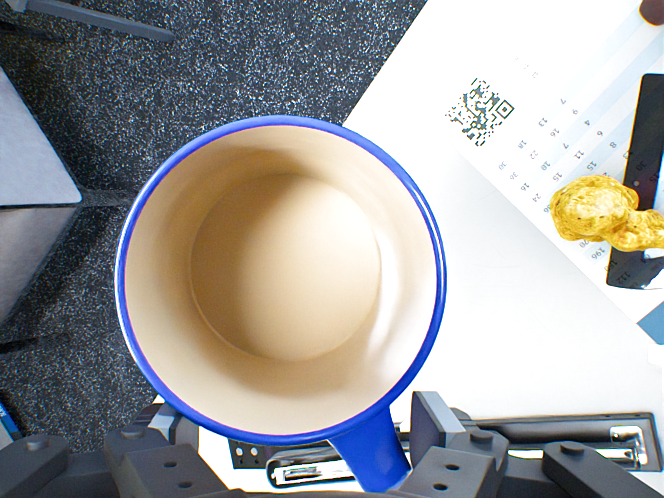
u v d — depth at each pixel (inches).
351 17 55.57
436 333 6.23
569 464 5.21
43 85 79.11
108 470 5.29
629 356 18.88
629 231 17.09
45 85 78.90
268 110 61.16
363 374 7.46
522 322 20.49
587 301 19.38
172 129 68.09
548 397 20.25
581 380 19.67
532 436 20.11
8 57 82.45
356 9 55.24
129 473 4.56
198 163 6.73
